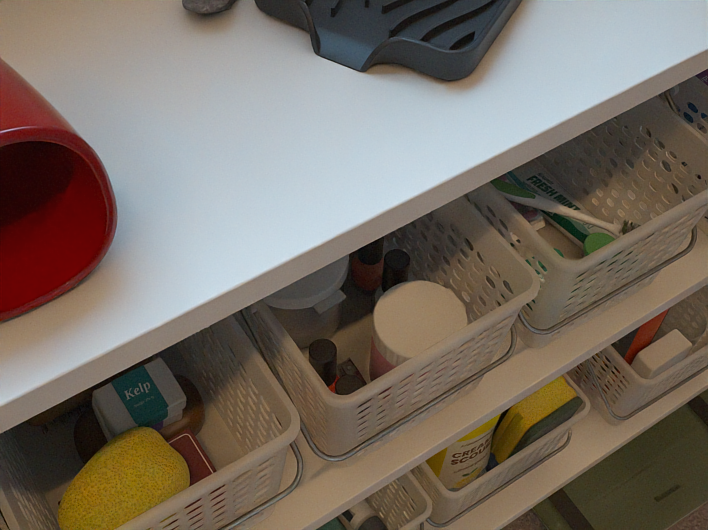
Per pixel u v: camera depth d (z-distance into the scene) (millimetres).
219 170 405
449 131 423
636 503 1119
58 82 434
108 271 372
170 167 405
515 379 694
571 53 456
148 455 569
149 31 457
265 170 406
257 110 427
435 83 441
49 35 453
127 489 555
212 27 460
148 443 576
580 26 468
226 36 456
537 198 726
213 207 393
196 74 440
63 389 352
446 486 927
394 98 434
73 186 369
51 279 362
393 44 431
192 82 437
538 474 1015
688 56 457
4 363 346
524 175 799
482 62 450
